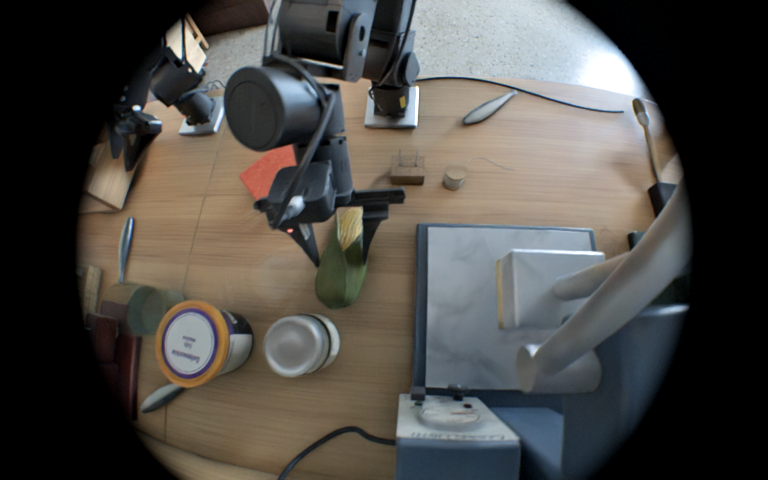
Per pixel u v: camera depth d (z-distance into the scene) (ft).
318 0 0.617
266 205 1.001
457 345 1.040
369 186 1.389
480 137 1.422
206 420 1.129
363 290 1.244
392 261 1.272
